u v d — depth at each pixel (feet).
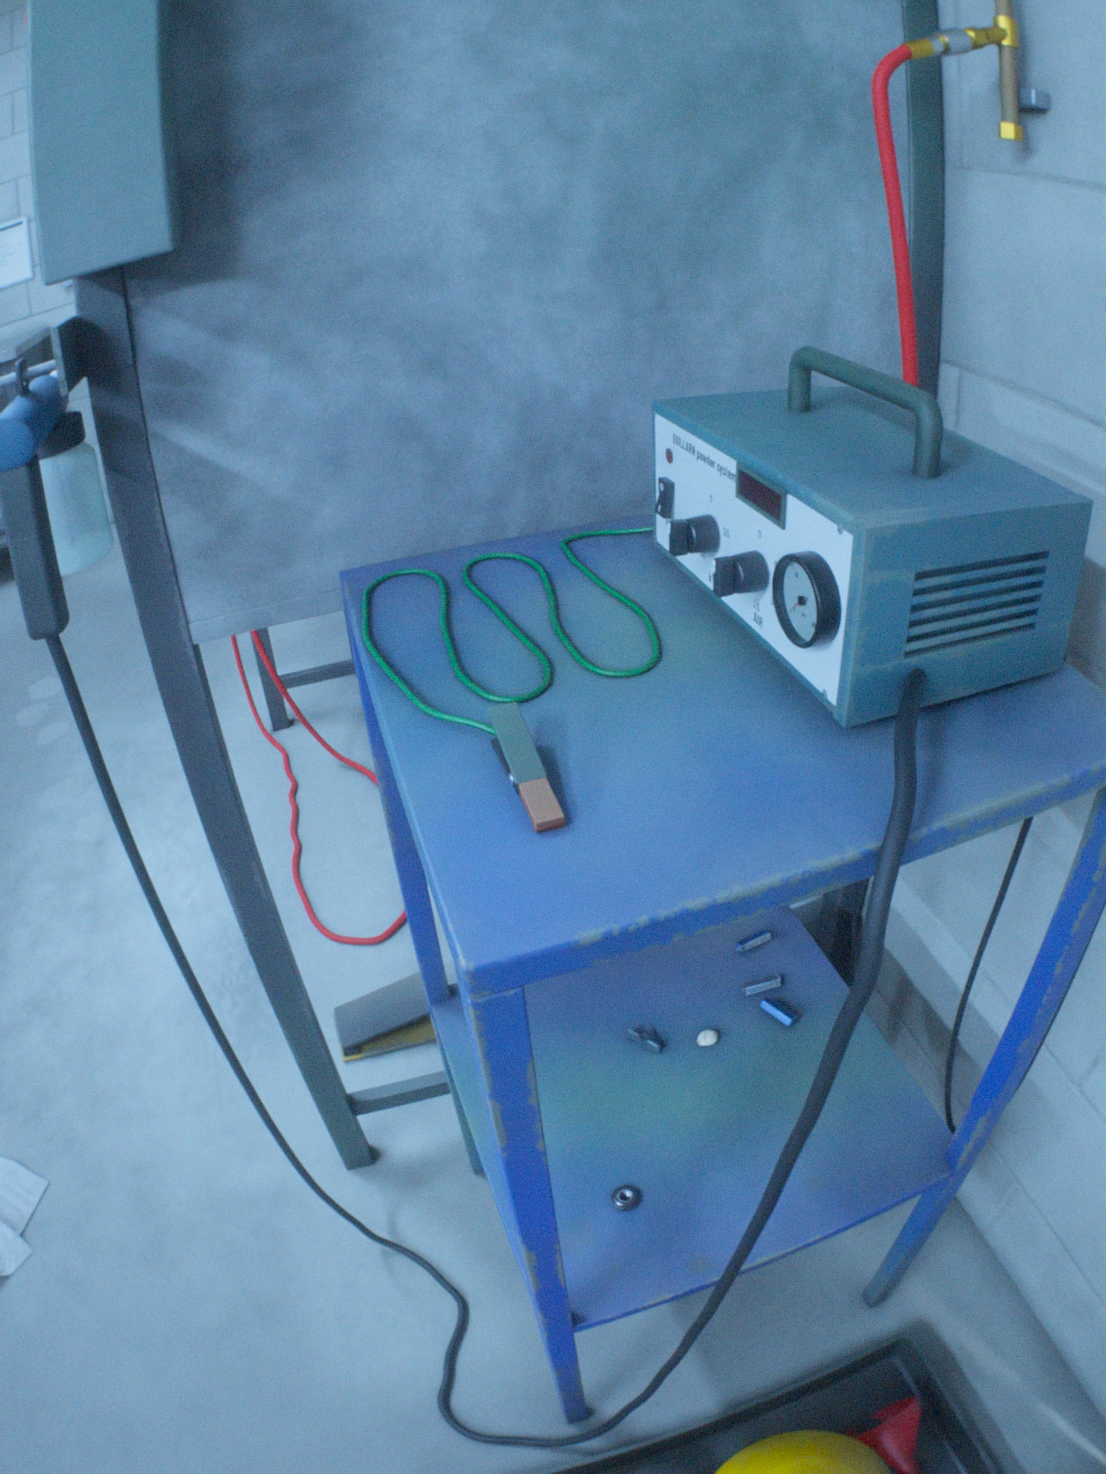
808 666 1.645
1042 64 1.711
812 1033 2.908
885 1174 2.425
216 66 1.581
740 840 1.388
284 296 1.971
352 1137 3.657
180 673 2.377
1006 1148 3.078
